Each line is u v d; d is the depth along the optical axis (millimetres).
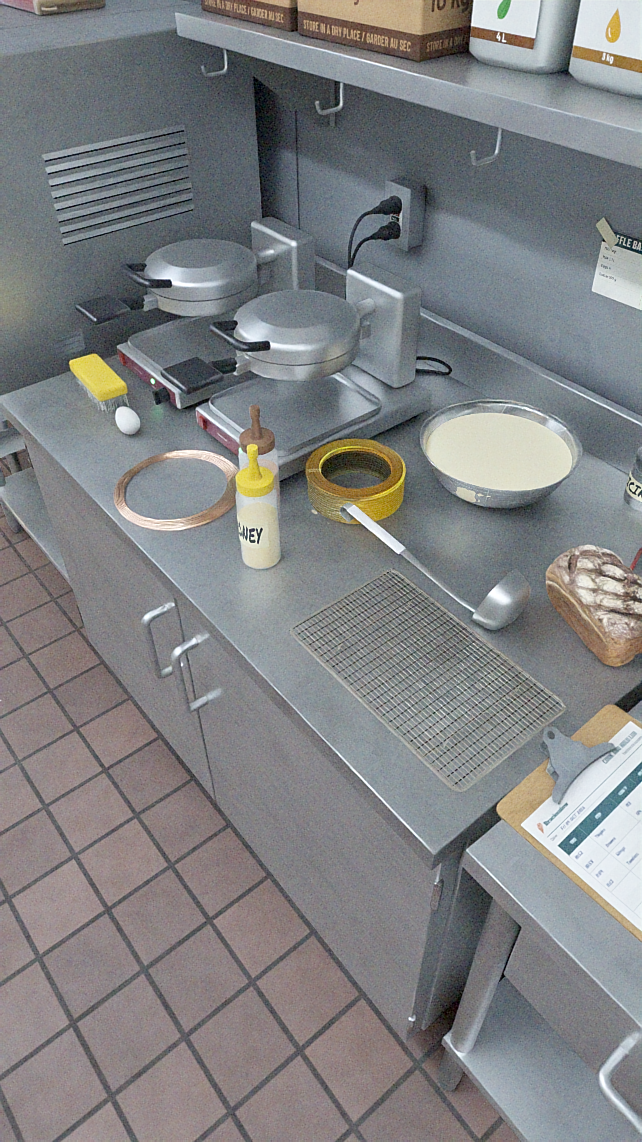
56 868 1798
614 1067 792
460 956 1265
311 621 1120
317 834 1252
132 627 1622
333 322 1278
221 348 1588
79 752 2021
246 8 1290
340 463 1349
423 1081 1489
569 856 860
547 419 1347
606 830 882
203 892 1755
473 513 1289
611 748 953
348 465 1358
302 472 1374
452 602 1145
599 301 1318
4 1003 1594
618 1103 769
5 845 1840
